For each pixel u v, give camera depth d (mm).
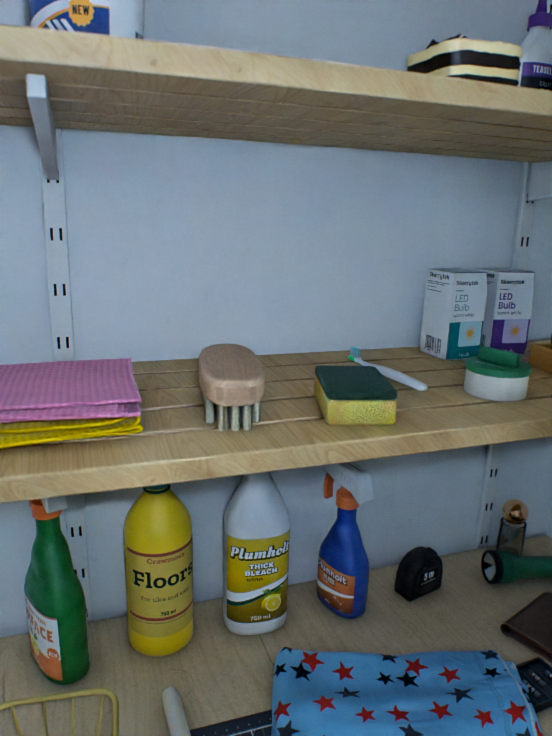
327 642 769
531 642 771
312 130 603
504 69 487
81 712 648
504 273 780
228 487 828
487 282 804
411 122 528
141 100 460
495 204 855
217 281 748
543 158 782
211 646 756
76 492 421
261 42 691
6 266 663
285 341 800
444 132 584
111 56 358
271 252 762
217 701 670
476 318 775
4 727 624
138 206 693
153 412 542
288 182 745
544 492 1041
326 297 804
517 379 599
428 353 804
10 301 673
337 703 638
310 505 882
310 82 401
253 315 775
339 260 796
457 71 481
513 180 855
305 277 786
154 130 631
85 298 700
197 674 709
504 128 543
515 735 616
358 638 778
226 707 662
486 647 767
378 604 849
